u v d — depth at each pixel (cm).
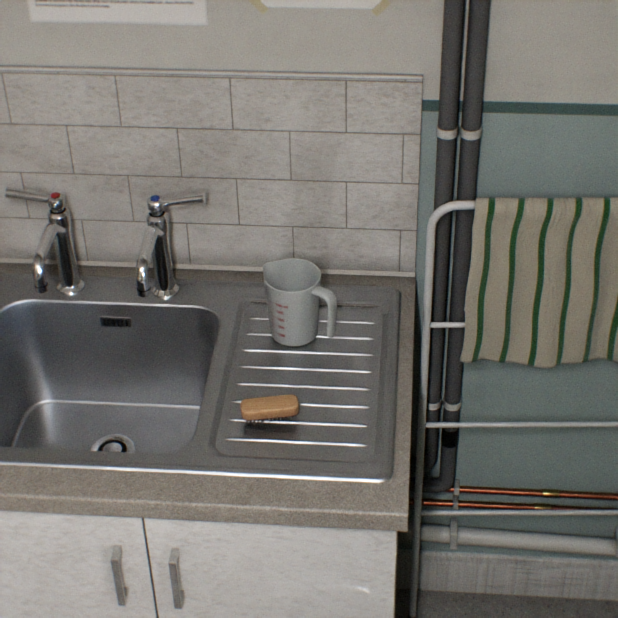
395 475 189.3
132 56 208.9
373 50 204.5
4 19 206.6
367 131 212.8
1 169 224.0
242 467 190.9
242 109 212.2
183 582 199.8
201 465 191.4
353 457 193.1
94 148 219.6
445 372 246.1
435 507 270.1
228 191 222.8
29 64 211.5
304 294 207.4
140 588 201.6
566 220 208.3
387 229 225.0
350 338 216.6
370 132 212.9
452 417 247.5
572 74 204.1
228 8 202.0
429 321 223.8
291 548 192.5
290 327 211.8
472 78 201.3
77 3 203.5
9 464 192.6
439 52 203.7
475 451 258.7
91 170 222.5
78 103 214.2
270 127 213.9
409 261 229.0
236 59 207.6
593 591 280.5
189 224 228.0
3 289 229.0
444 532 268.9
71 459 193.0
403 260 228.9
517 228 209.6
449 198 216.2
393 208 222.1
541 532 272.2
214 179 221.5
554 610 279.8
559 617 278.3
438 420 249.4
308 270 214.4
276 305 209.5
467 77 201.8
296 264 214.7
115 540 194.8
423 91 208.3
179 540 193.6
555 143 212.3
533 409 250.2
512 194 219.3
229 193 223.0
